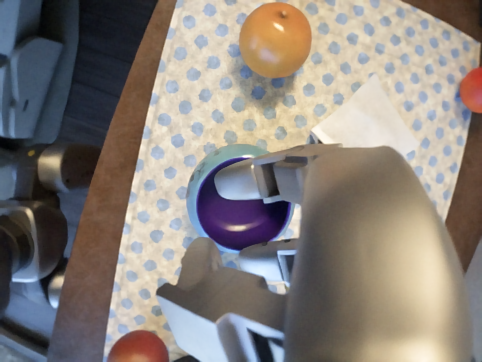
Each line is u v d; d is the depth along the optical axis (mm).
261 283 89
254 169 146
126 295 297
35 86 961
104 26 1057
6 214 371
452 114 307
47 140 1072
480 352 260
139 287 298
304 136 295
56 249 423
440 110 306
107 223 292
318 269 55
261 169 145
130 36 1071
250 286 84
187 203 243
